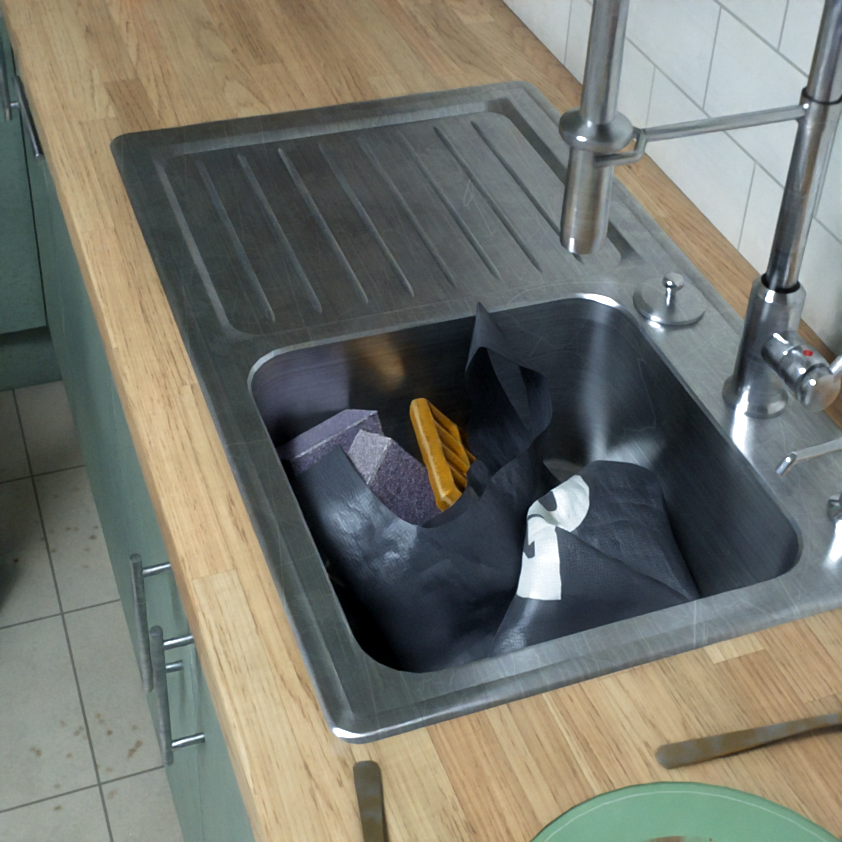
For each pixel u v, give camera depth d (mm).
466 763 882
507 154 1490
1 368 2601
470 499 1125
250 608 972
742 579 1140
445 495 1114
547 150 1489
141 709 2085
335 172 1439
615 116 954
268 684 922
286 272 1298
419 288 1289
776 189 1278
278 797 856
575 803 863
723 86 1333
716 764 891
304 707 909
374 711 906
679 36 1393
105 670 2138
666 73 1429
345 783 866
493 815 854
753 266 1336
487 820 851
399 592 1117
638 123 1502
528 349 1298
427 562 1117
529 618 1088
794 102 1230
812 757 899
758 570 1117
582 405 1340
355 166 1454
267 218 1368
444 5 1765
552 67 1646
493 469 1211
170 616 1463
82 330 1885
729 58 1315
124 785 1982
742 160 1323
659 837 818
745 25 1281
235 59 1619
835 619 993
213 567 1001
